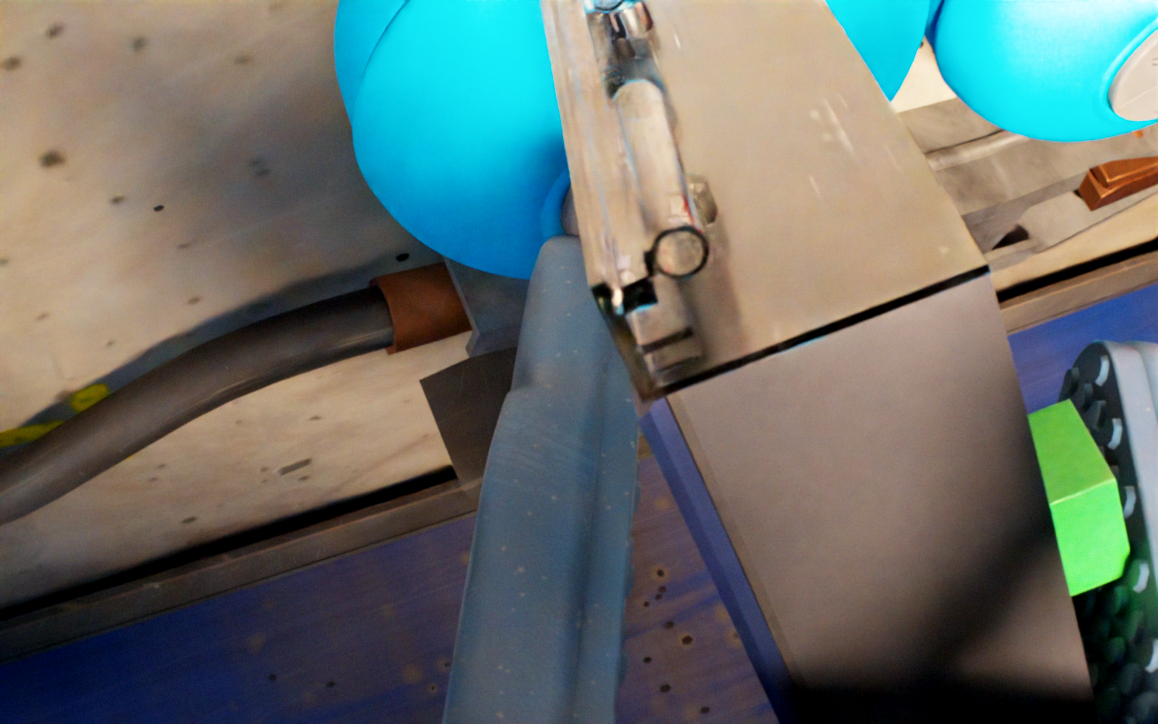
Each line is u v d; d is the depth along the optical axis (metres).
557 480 0.121
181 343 0.313
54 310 0.280
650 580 0.464
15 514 0.295
